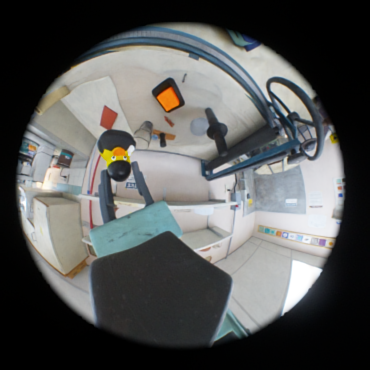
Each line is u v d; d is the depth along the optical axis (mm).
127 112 167
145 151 578
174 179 621
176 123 270
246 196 743
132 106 148
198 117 227
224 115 187
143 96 120
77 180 297
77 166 292
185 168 666
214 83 75
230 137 305
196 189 668
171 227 57
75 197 269
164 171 605
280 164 363
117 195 458
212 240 412
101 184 54
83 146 258
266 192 860
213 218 683
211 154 528
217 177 527
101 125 166
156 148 484
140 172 85
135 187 515
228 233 469
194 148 477
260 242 653
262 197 941
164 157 623
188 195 637
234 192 797
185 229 583
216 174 523
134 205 285
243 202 887
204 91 109
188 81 82
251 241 798
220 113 183
